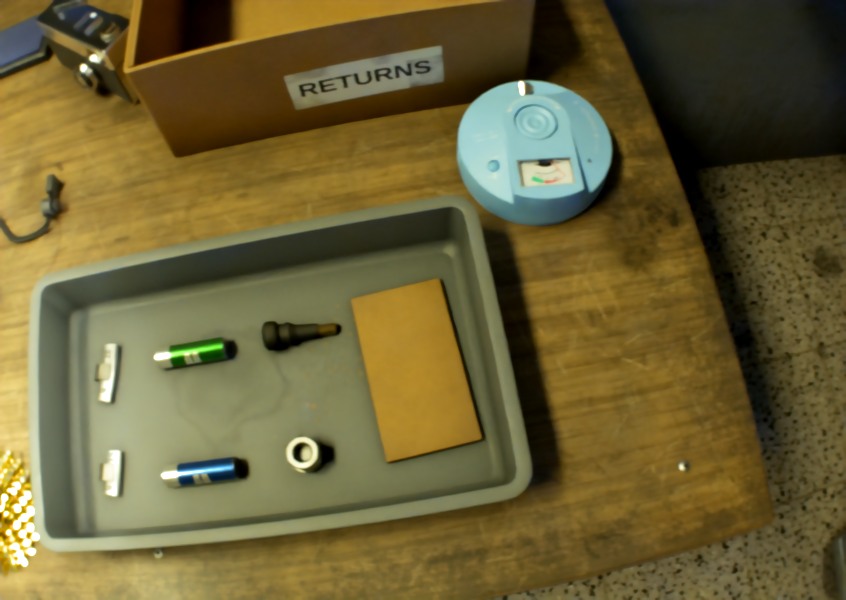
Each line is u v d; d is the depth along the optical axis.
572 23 0.546
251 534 0.367
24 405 0.452
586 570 0.397
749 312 1.363
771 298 1.370
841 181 1.466
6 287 0.487
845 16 0.978
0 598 0.399
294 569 0.406
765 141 1.401
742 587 1.164
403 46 0.447
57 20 0.496
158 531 0.411
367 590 0.400
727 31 1.035
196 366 0.451
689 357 0.440
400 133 0.513
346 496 0.416
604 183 0.489
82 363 0.456
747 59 1.113
